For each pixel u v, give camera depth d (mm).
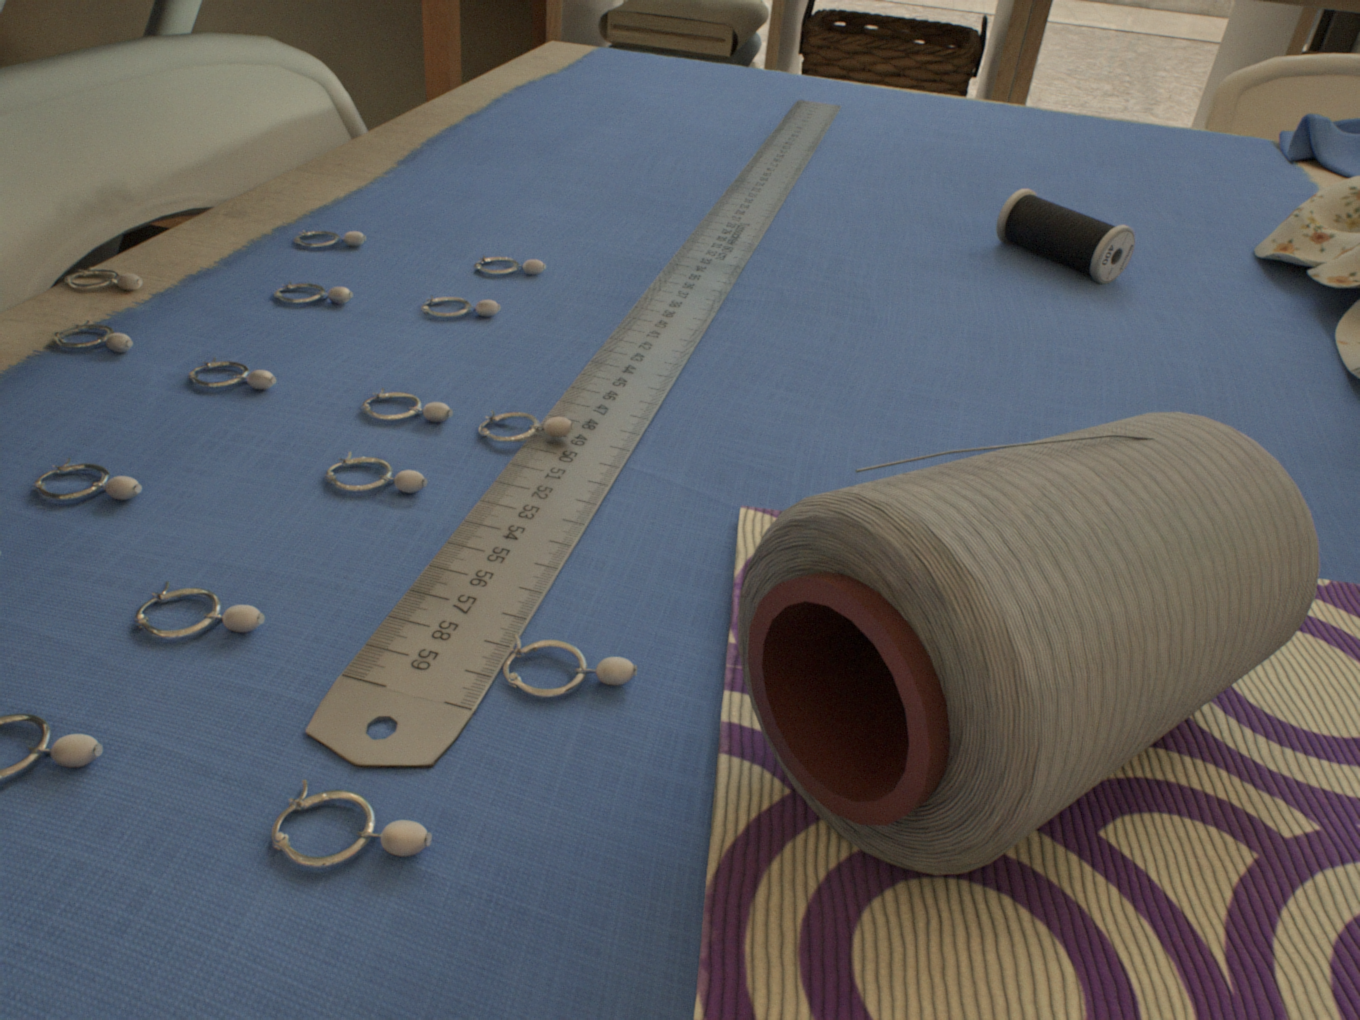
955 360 374
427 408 302
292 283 380
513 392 325
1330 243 487
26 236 425
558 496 277
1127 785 204
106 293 360
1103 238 441
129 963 161
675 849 187
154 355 325
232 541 250
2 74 432
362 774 195
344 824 185
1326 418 360
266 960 163
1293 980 171
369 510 266
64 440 281
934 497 163
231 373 320
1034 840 191
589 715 213
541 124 596
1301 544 195
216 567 242
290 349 336
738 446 309
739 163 564
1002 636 146
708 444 309
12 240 419
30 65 446
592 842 187
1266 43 1623
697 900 179
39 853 175
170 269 382
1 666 210
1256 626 187
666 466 296
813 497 173
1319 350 412
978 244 484
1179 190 596
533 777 198
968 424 333
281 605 233
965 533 155
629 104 654
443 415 302
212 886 173
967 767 153
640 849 186
